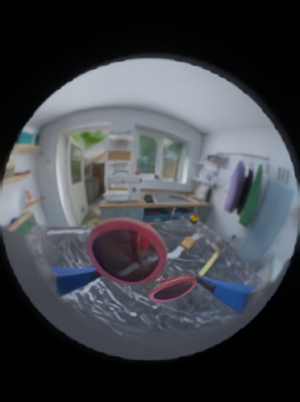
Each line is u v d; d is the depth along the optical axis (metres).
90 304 0.132
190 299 0.195
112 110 0.613
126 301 0.189
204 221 1.404
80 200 1.718
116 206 0.780
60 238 0.362
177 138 1.200
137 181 0.847
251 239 0.515
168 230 0.645
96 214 2.183
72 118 0.426
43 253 0.199
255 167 0.428
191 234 0.611
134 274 0.051
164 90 0.304
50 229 0.387
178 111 0.660
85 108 0.402
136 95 0.403
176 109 0.624
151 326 0.103
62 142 0.631
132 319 0.124
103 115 0.618
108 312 0.129
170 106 0.584
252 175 0.372
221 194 1.078
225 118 0.397
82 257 0.316
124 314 0.138
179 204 0.998
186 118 0.782
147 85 0.243
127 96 0.405
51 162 0.615
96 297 0.169
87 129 0.731
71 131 0.594
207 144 1.114
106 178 0.737
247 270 0.217
